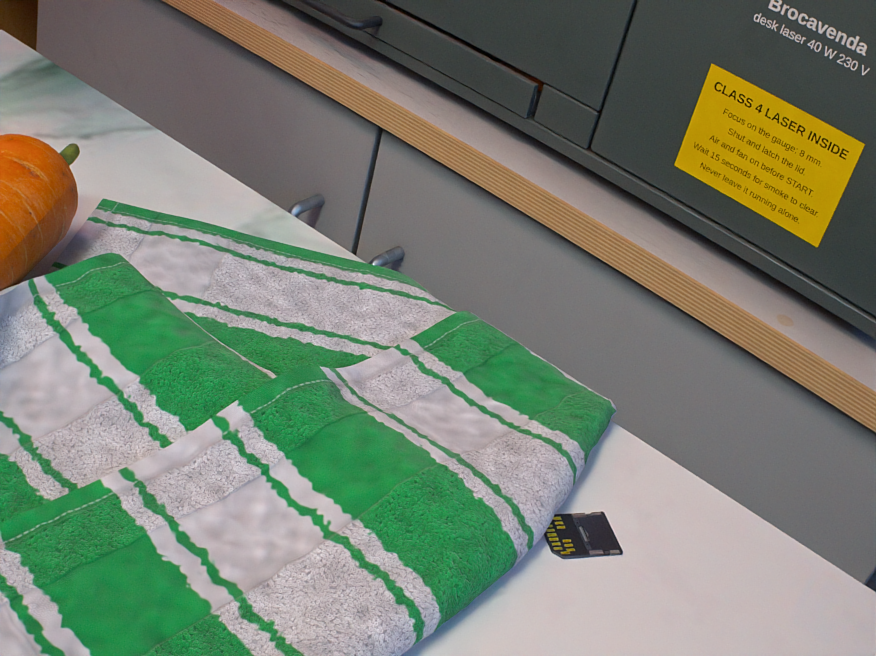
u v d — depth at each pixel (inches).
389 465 17.00
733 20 25.58
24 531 15.09
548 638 16.12
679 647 16.49
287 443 17.25
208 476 16.75
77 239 21.13
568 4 28.34
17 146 19.22
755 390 27.82
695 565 18.00
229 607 14.89
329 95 33.15
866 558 27.35
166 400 17.67
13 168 18.80
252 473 16.91
